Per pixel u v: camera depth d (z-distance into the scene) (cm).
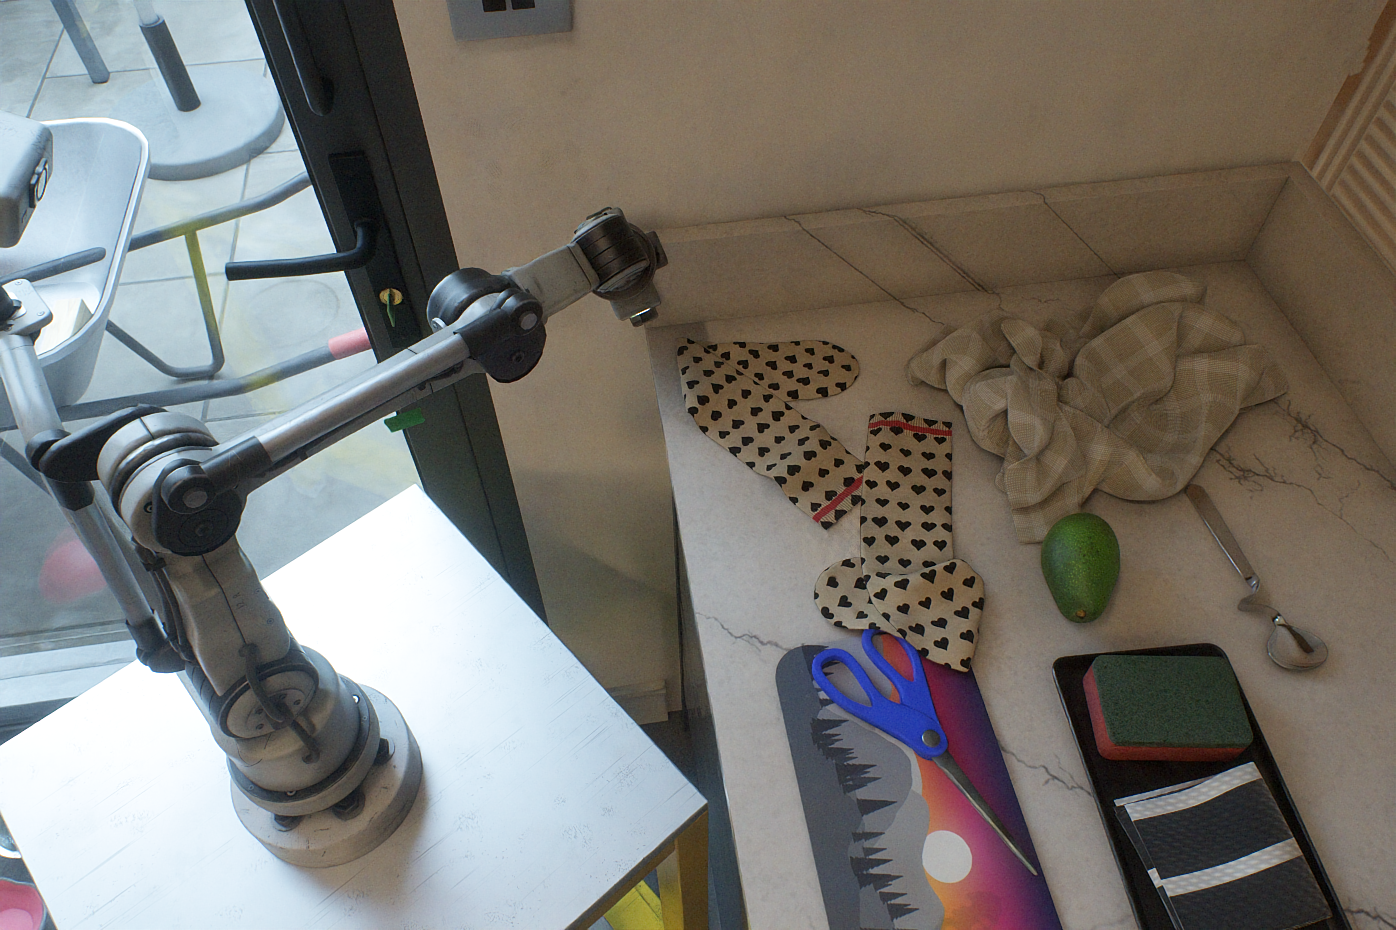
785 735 72.9
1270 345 95.6
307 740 72.1
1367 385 88.6
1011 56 83.9
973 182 93.5
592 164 85.7
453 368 62.6
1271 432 89.3
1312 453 87.9
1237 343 89.1
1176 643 77.1
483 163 84.1
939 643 75.5
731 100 83.0
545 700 92.4
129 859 84.1
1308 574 80.6
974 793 68.8
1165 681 71.3
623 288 73.9
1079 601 74.8
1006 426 84.2
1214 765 71.0
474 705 92.1
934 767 71.0
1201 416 86.7
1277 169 95.5
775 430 89.5
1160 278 91.3
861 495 85.0
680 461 87.8
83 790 87.6
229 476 52.3
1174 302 88.4
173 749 89.8
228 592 62.7
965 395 85.2
